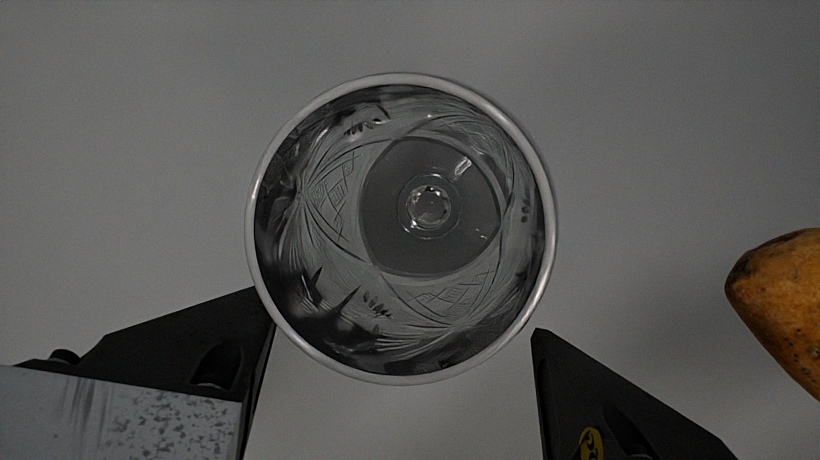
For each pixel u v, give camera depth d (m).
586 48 0.279
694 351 0.283
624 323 0.285
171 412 0.108
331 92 0.125
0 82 0.304
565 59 0.280
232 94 0.294
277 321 0.128
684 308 0.282
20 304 0.310
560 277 0.286
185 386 0.116
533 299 0.123
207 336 0.136
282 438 0.302
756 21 0.272
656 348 0.284
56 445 0.099
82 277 0.306
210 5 0.293
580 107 0.281
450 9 0.283
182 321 0.140
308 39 0.290
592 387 0.153
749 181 0.276
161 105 0.298
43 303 0.309
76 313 0.308
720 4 0.273
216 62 0.294
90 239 0.305
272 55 0.292
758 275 0.113
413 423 0.296
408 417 0.296
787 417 0.281
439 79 0.123
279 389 0.301
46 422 0.102
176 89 0.297
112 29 0.298
